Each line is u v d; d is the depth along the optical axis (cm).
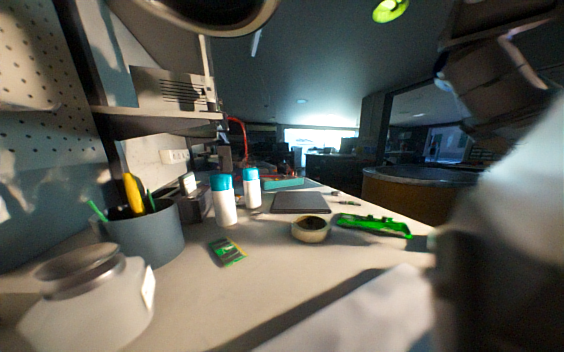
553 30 105.9
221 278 17.5
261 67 158.5
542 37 109.8
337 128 613.3
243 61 147.2
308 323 12.0
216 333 12.3
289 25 104.4
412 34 113.7
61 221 25.5
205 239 25.0
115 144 35.3
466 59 17.7
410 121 501.6
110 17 43.3
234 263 19.7
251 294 15.5
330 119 454.3
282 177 59.2
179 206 27.7
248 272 18.3
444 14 96.7
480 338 6.0
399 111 359.4
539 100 17.0
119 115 34.9
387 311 12.8
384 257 20.6
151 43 57.7
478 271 5.7
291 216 33.1
